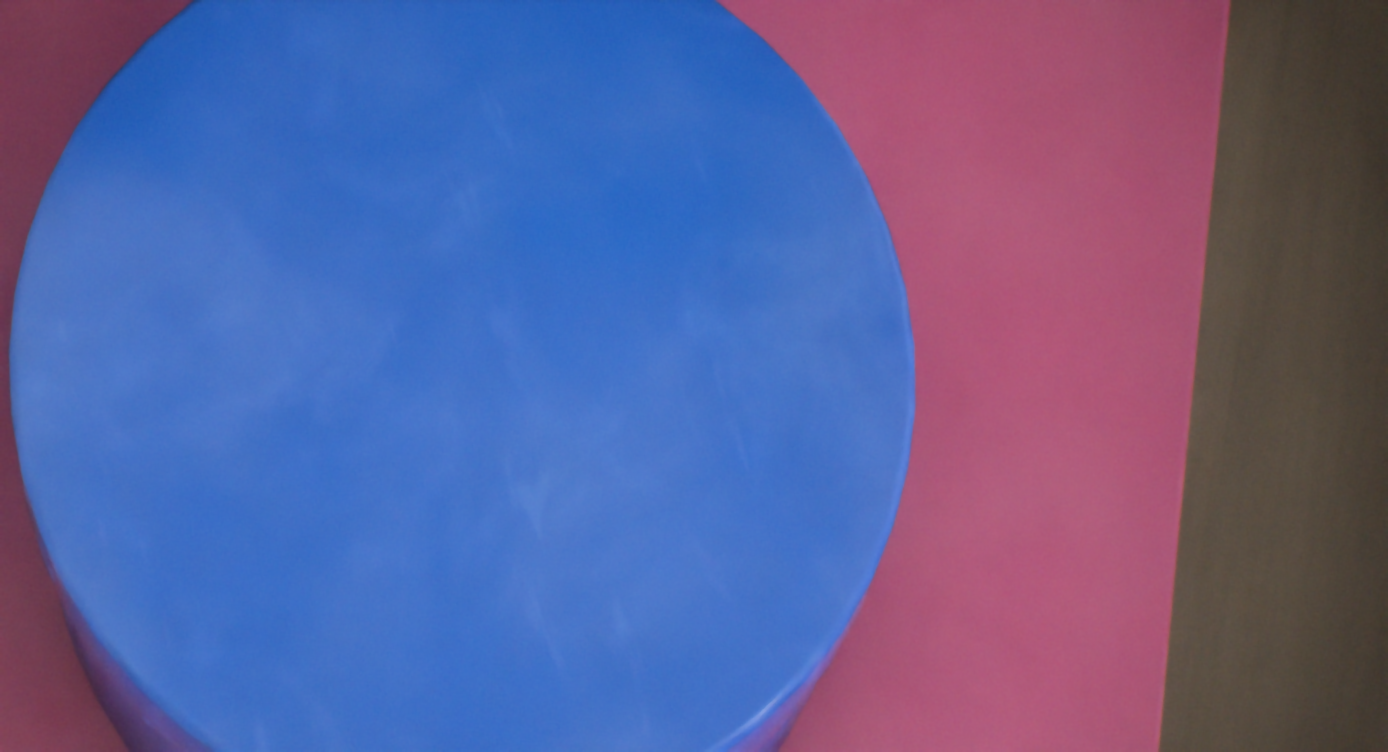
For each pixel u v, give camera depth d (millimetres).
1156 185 725
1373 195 1498
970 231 719
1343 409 1460
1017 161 726
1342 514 1442
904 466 630
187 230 640
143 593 614
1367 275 1484
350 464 624
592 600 617
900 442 631
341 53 656
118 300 635
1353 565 1434
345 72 654
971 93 732
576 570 619
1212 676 1413
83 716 672
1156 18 740
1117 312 714
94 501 620
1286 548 1435
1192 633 1420
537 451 627
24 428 625
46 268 637
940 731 679
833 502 626
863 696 681
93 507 620
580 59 658
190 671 609
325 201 644
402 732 606
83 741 670
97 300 635
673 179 649
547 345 634
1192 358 712
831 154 653
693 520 623
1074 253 719
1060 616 689
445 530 620
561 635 614
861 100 730
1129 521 697
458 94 653
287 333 633
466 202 645
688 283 641
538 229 643
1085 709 682
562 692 610
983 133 728
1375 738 1406
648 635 615
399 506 622
